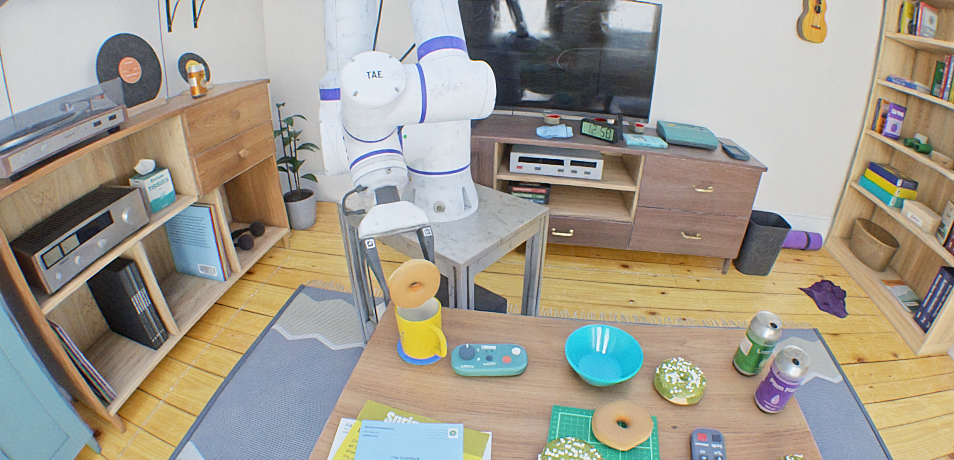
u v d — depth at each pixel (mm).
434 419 595
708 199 1564
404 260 1804
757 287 1660
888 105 1480
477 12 1541
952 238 1044
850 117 1664
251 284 1575
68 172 872
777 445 516
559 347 748
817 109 1691
